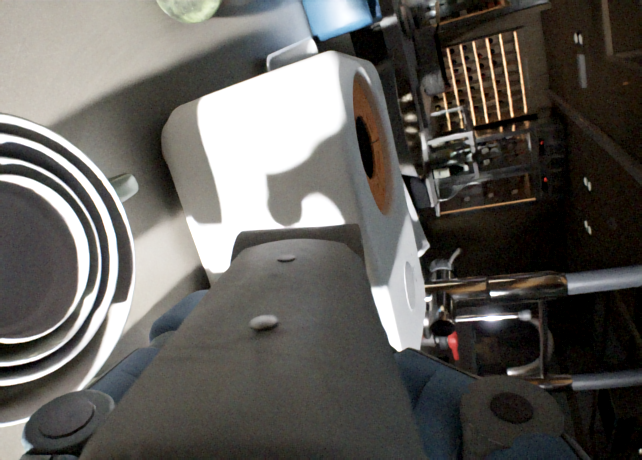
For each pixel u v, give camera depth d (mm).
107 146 217
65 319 119
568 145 4686
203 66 315
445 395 76
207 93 315
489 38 4846
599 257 4062
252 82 214
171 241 254
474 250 6726
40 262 136
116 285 150
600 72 3101
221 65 341
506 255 6582
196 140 226
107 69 223
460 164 5541
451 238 6746
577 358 5082
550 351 737
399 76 785
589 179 4036
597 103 3347
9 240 136
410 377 83
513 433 64
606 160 3391
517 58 4863
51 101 186
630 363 3142
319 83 190
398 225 277
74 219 131
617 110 2902
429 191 2246
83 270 131
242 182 223
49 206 128
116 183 155
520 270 6642
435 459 75
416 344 273
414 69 1931
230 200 231
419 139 831
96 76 214
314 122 196
